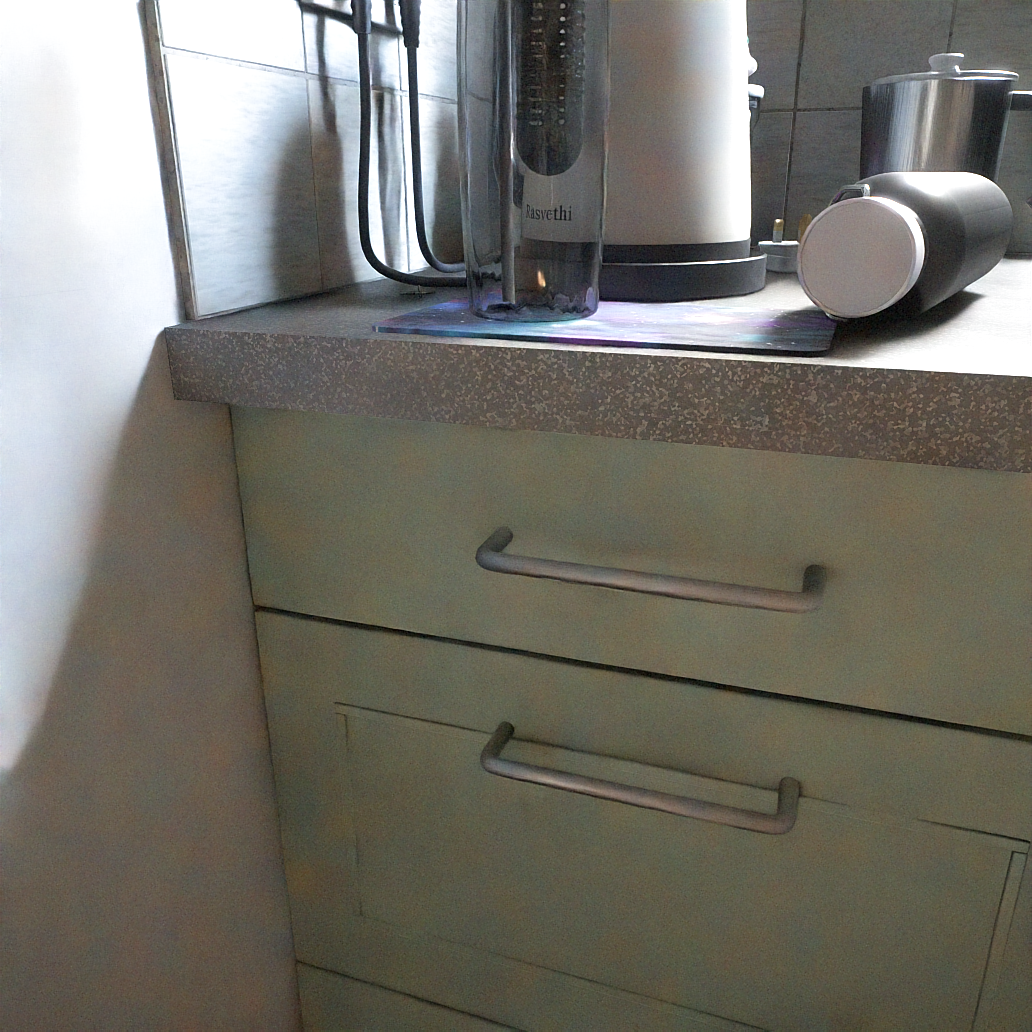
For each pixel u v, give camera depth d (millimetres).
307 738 586
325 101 575
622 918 548
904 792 459
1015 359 373
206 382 470
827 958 508
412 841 585
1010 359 373
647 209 540
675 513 450
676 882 525
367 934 629
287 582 548
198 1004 566
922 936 483
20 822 417
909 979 494
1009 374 345
